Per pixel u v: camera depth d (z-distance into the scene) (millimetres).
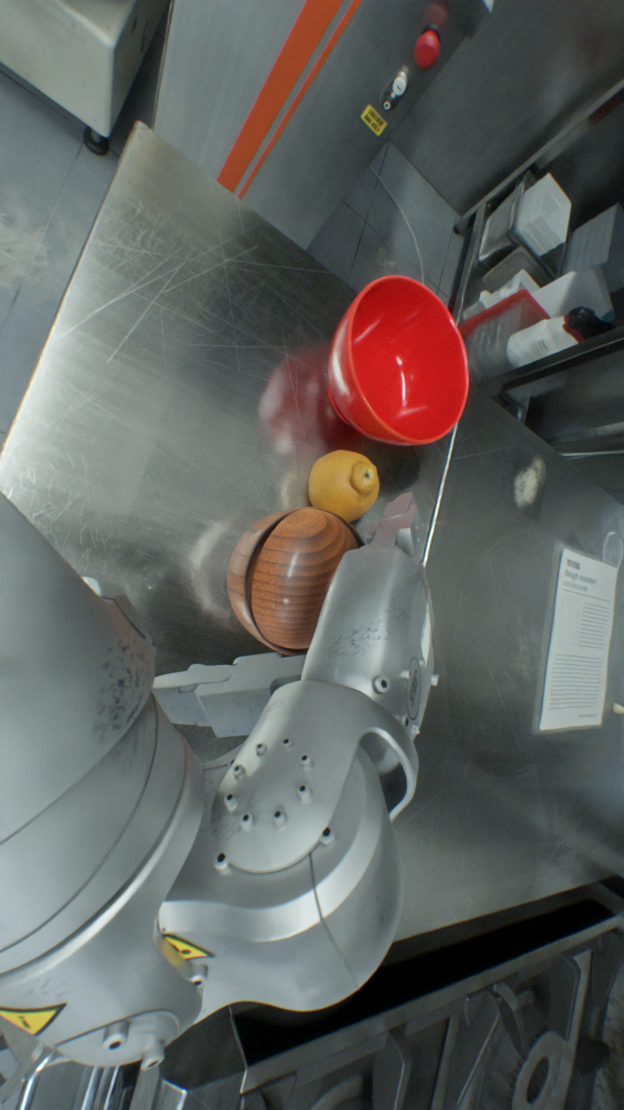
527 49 1176
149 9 866
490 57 1214
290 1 611
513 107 1315
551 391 1636
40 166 942
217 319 351
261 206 967
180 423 336
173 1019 87
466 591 529
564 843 674
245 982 94
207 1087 332
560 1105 696
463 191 1611
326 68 680
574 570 664
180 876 93
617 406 1390
